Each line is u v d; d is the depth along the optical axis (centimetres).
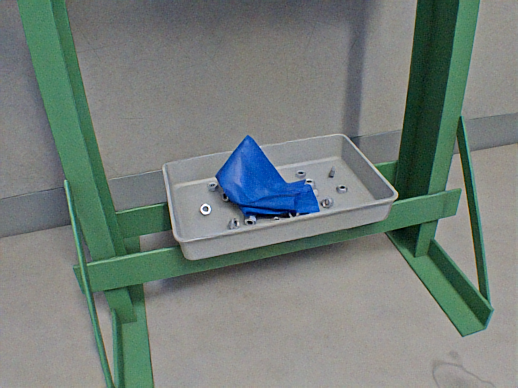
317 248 92.7
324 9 90.8
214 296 83.0
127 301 74.6
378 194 76.2
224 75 93.1
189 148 100.1
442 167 77.0
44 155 91.7
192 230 73.0
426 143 82.2
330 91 101.6
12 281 87.0
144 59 86.9
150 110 92.9
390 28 96.8
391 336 74.0
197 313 79.8
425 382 66.4
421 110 81.7
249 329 76.6
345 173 85.1
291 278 86.1
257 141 103.7
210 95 94.7
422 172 85.4
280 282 85.3
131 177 99.4
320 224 69.4
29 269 89.9
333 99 102.9
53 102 53.8
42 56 50.5
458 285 79.3
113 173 98.4
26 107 85.2
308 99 101.3
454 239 93.1
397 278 84.8
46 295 83.9
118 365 66.0
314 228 69.6
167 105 93.4
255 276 86.9
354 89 102.9
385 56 100.3
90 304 60.0
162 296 83.3
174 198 79.9
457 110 71.1
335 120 106.1
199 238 64.0
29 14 47.5
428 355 70.4
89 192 61.9
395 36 98.2
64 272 89.0
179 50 87.8
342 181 83.0
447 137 73.6
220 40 88.9
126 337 74.9
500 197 104.5
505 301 78.4
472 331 72.9
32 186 94.6
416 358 70.1
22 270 89.7
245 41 90.3
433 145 80.1
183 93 92.9
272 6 87.8
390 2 93.4
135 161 98.3
